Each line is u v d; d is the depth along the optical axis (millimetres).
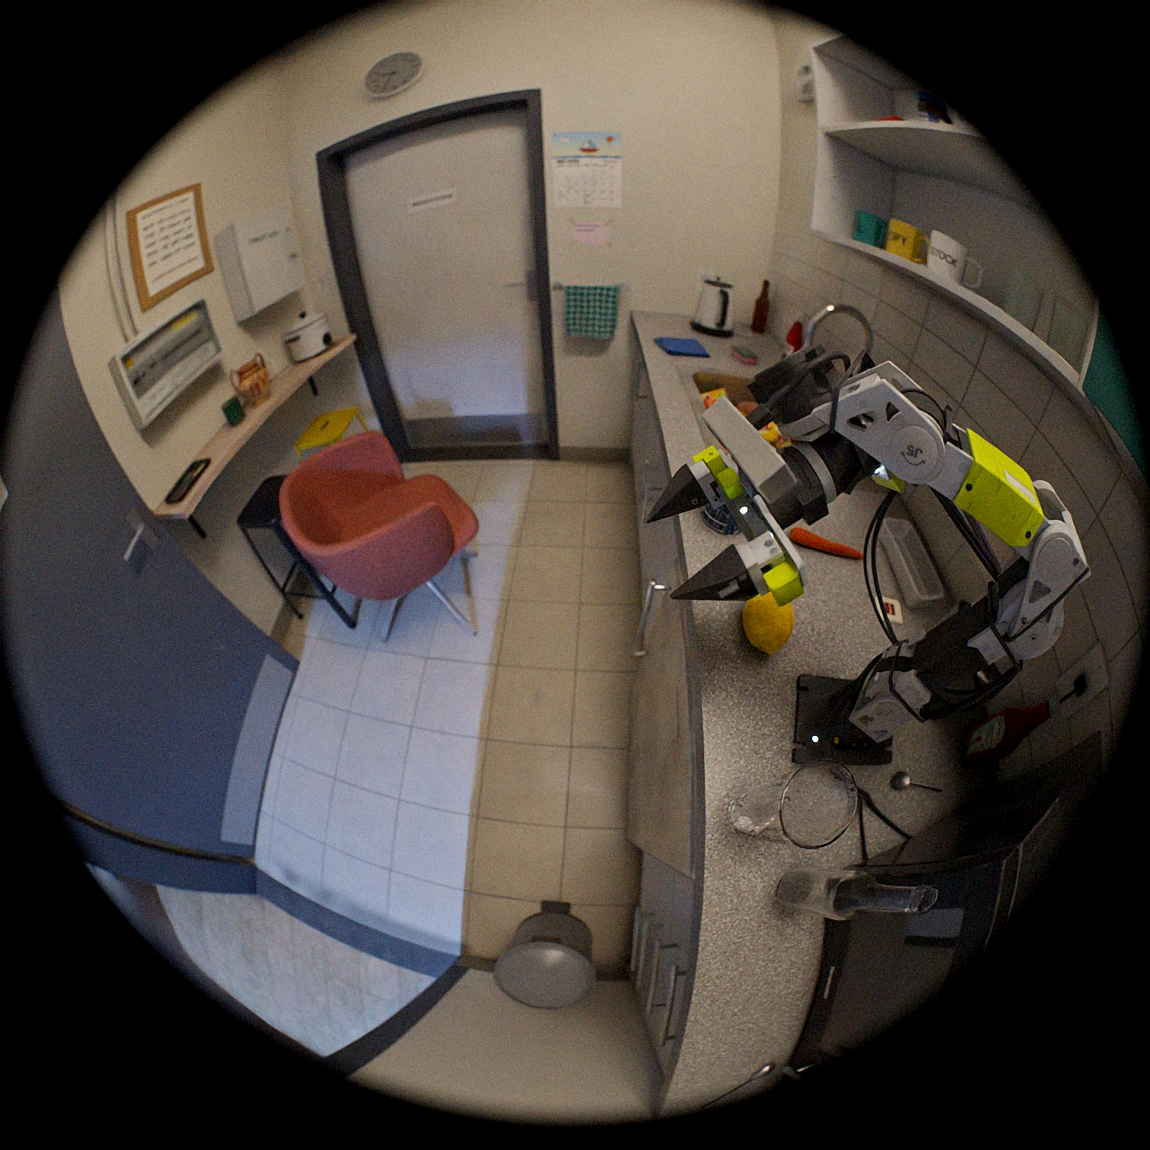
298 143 582
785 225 956
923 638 272
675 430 818
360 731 1216
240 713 956
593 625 1526
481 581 1674
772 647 444
